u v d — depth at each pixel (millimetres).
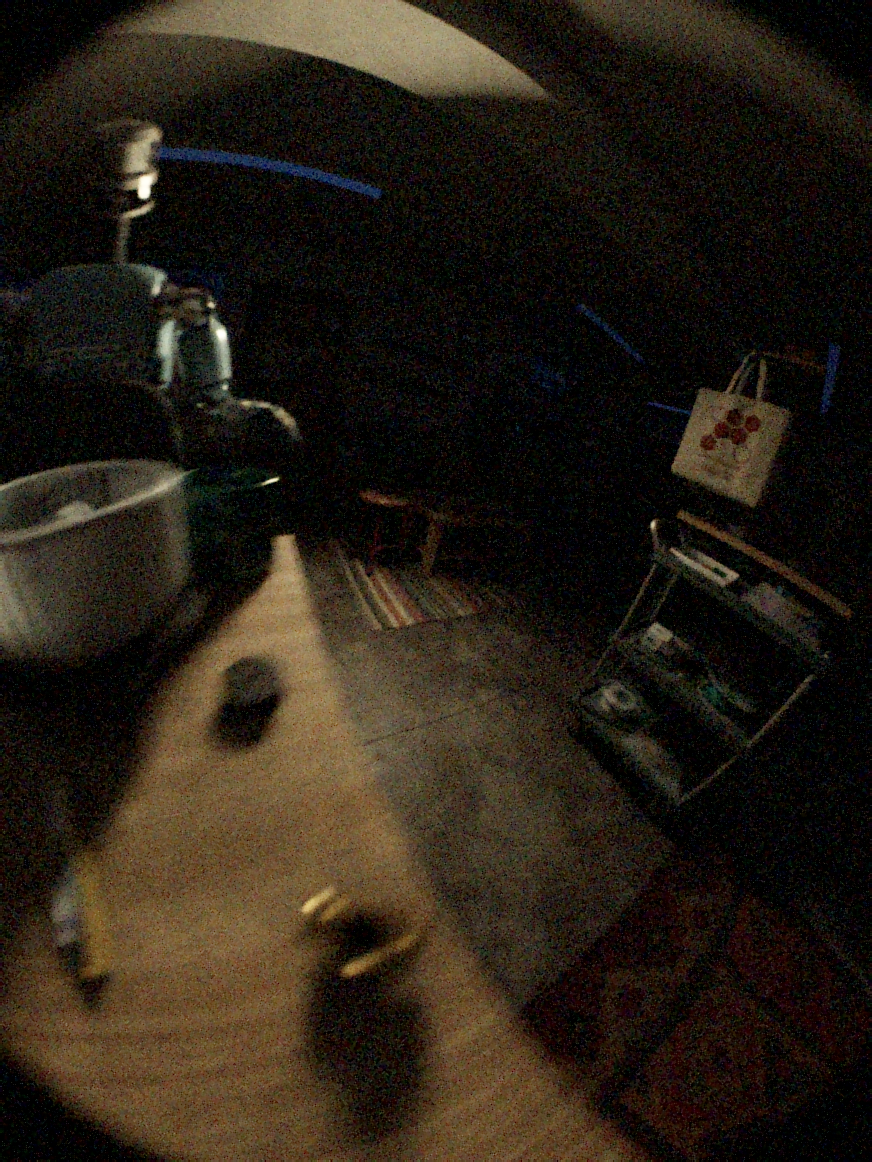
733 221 521
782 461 683
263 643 240
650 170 466
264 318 1706
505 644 1555
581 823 785
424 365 2712
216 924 74
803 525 651
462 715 1115
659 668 832
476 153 673
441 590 1874
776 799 818
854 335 567
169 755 135
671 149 354
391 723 1018
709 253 781
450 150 672
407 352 2566
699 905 499
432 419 3076
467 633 1570
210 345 491
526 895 583
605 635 1836
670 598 2726
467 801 819
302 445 2567
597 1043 221
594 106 283
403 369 2645
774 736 1188
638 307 1658
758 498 675
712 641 1592
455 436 3060
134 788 110
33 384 965
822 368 456
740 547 796
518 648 1547
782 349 1128
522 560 2353
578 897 576
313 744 177
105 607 111
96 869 66
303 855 118
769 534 894
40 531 73
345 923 94
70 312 239
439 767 907
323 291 1748
